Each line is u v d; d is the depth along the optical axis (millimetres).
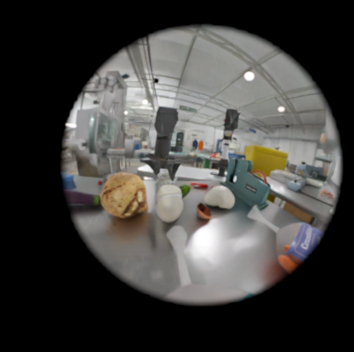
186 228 189
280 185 579
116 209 130
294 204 344
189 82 4530
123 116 2124
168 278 75
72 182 155
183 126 7138
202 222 216
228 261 113
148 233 150
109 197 124
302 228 112
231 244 152
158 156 253
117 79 1219
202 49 2075
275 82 2673
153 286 57
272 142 9822
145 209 194
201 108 8502
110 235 107
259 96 4571
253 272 86
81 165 989
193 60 2717
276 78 2570
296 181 482
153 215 207
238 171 407
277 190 475
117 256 78
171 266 96
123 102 1879
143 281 59
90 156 1062
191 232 179
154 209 231
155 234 153
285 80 2411
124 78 1300
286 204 1096
